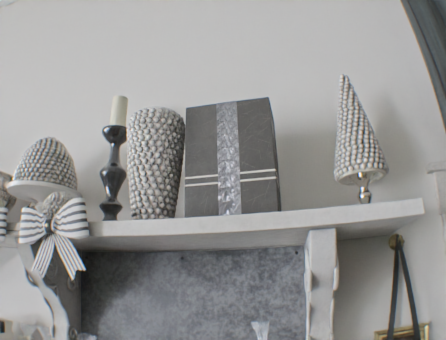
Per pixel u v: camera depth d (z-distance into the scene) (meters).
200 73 1.166
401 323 0.785
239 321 0.879
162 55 1.229
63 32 1.414
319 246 0.674
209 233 0.680
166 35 1.259
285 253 0.915
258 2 1.225
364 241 0.884
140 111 0.866
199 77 1.161
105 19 1.373
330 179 0.960
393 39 1.061
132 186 0.836
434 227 0.846
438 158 0.903
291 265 0.901
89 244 0.873
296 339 0.831
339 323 0.827
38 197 0.935
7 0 1.646
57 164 0.930
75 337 0.916
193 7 1.282
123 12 1.362
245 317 0.879
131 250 0.984
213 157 0.822
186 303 0.924
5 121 1.316
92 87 1.253
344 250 0.888
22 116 1.297
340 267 0.876
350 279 0.859
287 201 0.966
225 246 0.892
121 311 0.951
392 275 0.835
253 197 0.768
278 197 0.790
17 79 1.386
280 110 1.060
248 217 0.672
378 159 0.758
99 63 1.287
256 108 0.836
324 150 0.990
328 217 0.639
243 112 0.841
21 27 1.526
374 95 1.011
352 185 0.940
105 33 1.340
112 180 0.926
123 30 1.321
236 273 0.924
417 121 0.954
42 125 1.252
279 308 0.869
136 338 0.916
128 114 1.173
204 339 0.880
